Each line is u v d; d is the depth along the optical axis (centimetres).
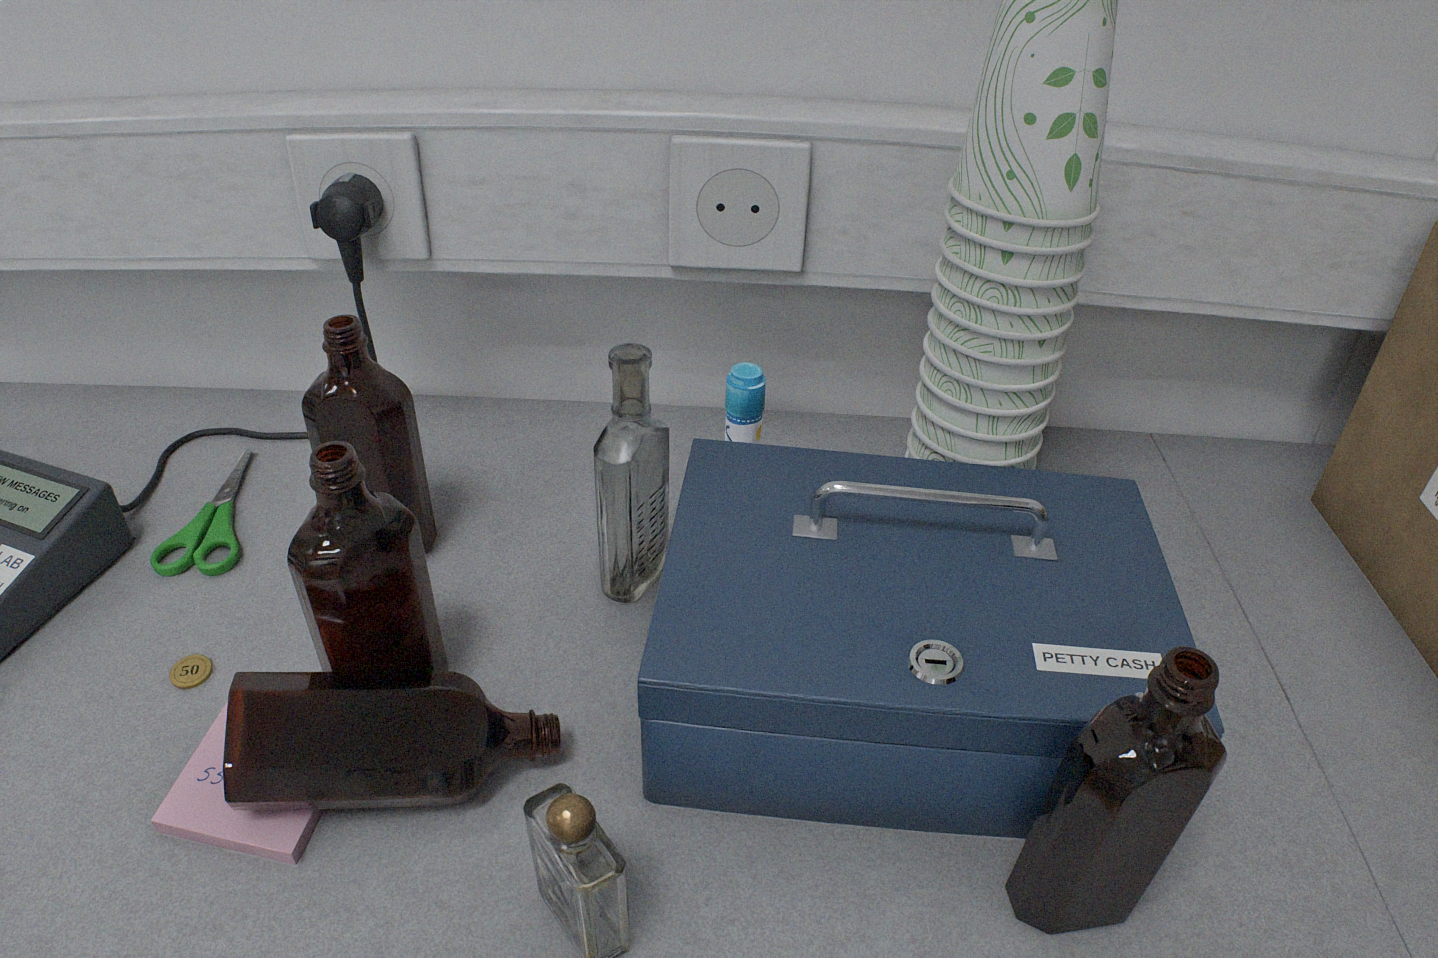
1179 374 70.2
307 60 59.3
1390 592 56.8
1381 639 54.8
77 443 67.9
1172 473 68.4
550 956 39.1
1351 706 50.6
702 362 72.0
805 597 44.2
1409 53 54.7
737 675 40.3
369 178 57.6
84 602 54.6
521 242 60.9
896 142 55.7
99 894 39.8
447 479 65.5
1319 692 51.4
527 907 40.9
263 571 57.5
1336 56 55.3
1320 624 55.9
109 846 41.8
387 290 69.5
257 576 57.1
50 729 47.0
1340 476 62.5
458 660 52.4
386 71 59.7
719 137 55.8
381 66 59.5
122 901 39.7
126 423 70.2
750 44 57.9
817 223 59.2
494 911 40.7
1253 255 58.3
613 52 58.6
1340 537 62.3
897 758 41.2
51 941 37.8
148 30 58.1
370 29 58.0
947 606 43.9
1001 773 41.1
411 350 72.5
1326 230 56.9
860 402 73.4
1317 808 45.1
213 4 57.1
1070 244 46.6
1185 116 58.6
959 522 48.8
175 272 69.1
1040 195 44.9
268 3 57.1
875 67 58.3
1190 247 58.4
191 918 39.3
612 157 57.2
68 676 50.0
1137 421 73.0
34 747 46.0
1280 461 70.1
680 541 47.1
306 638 53.2
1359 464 60.4
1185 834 44.1
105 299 70.7
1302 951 39.0
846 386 72.6
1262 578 59.3
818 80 59.0
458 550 59.7
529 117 55.9
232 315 71.2
